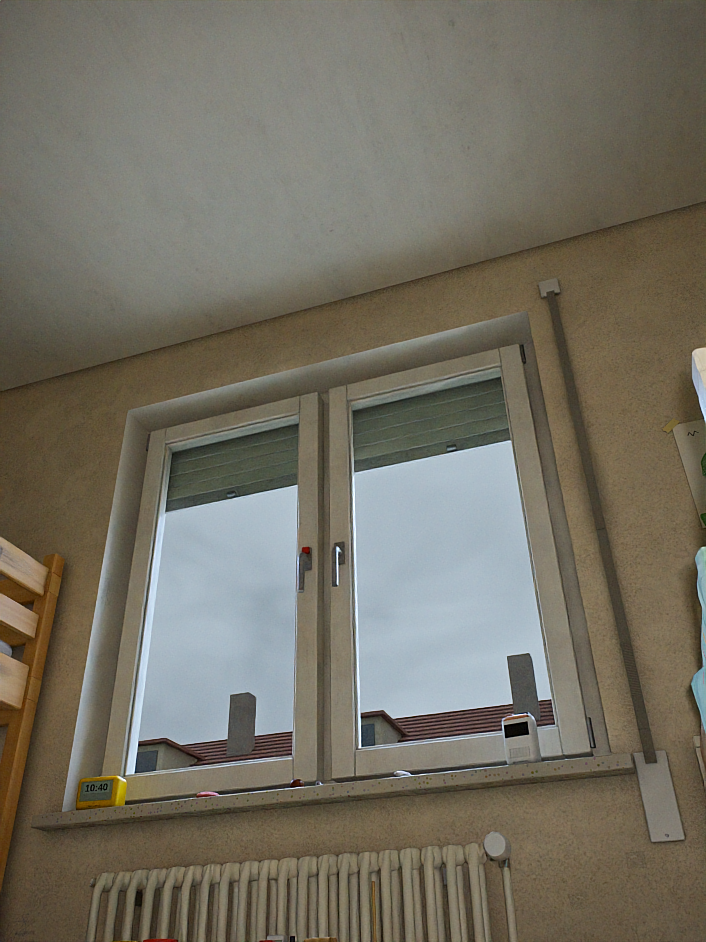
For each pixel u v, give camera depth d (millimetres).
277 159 2248
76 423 2813
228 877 1745
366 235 2476
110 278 2597
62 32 1945
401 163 2268
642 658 1785
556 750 1823
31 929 1926
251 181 2306
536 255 2508
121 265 2553
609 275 2372
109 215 2393
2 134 2166
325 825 1825
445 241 2502
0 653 2150
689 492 1947
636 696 1718
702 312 2199
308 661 2141
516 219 2438
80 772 2158
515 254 2539
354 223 2437
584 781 1696
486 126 2178
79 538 2528
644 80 2079
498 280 2506
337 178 2304
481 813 1730
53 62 2006
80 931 1885
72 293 2648
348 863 1685
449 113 2144
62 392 2926
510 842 1682
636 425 2087
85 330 2792
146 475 2688
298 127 2168
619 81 2080
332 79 2059
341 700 2054
